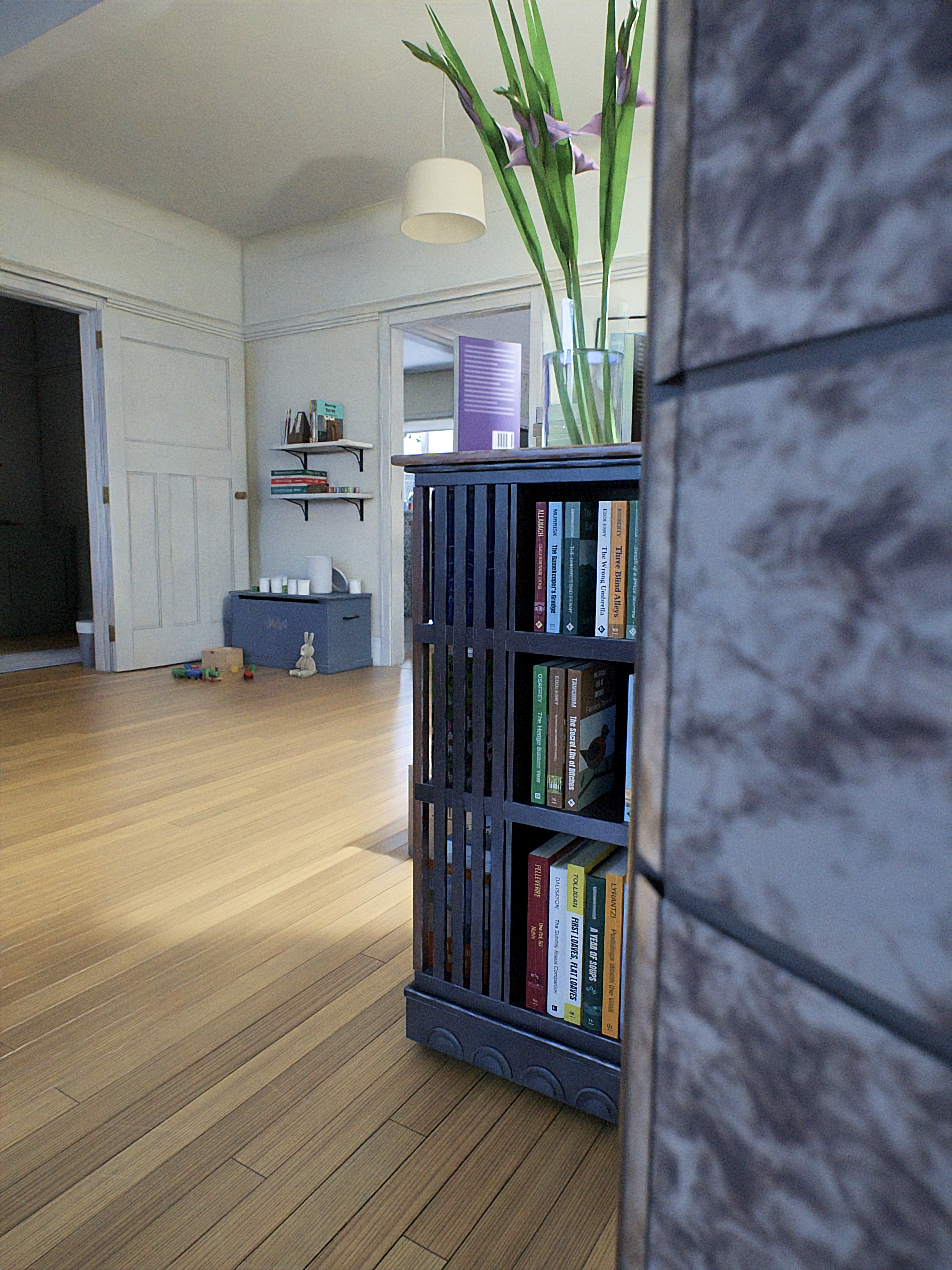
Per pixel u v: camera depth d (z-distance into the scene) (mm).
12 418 6562
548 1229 978
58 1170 1062
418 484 1204
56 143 3912
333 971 1547
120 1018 1393
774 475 146
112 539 4641
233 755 3023
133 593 4783
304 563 5334
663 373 175
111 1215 993
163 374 4825
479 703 1183
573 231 1082
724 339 155
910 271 122
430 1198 1022
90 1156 1086
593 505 1123
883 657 129
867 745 133
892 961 131
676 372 179
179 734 3327
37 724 3477
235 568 5326
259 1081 1236
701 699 165
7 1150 1095
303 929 1709
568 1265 930
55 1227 975
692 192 161
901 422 125
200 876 1965
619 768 1255
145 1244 953
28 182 4162
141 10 2428
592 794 1172
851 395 132
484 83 3358
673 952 177
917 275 121
